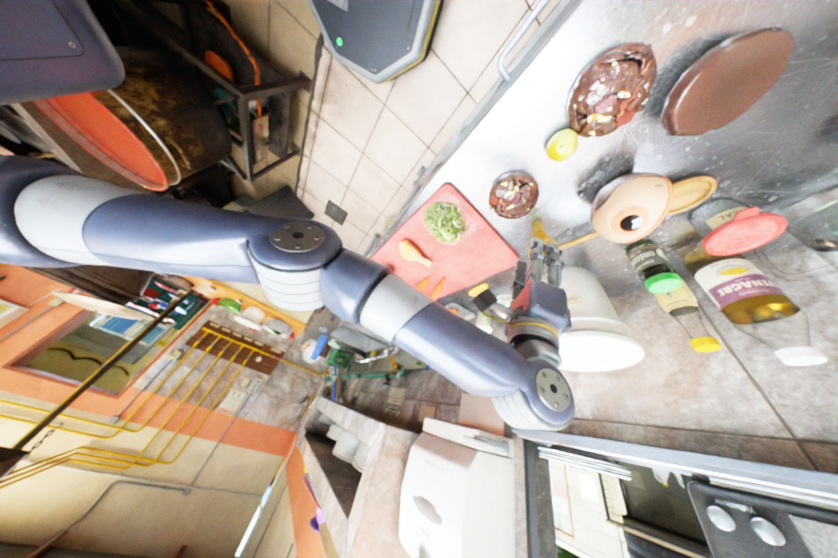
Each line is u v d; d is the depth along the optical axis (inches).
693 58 8.37
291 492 66.55
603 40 8.73
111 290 52.23
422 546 16.87
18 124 25.84
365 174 54.52
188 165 27.93
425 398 38.02
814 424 9.75
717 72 7.59
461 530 14.67
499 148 13.50
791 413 10.42
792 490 9.21
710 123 8.83
